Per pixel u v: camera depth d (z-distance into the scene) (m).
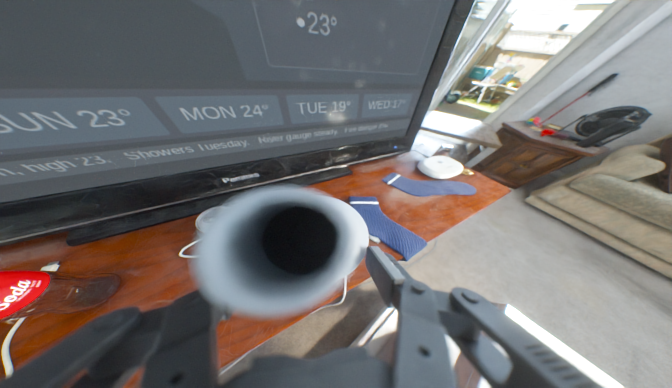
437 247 0.909
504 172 1.375
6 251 0.221
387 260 0.089
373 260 0.097
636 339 0.691
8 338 0.165
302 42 0.212
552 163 1.173
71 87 0.154
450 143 1.629
